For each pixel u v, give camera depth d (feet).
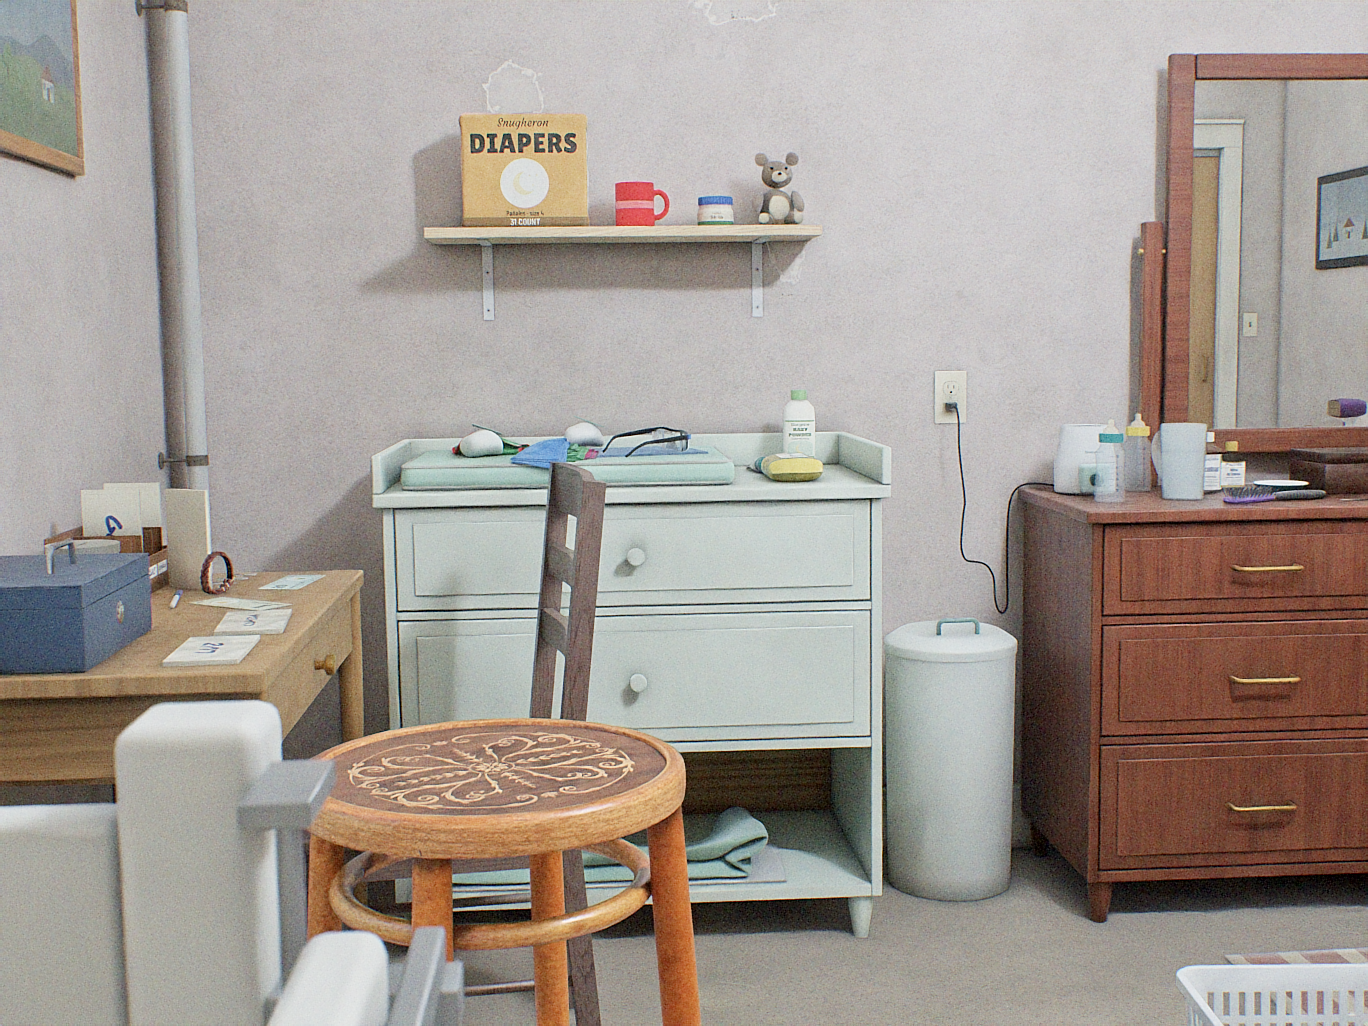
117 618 6.767
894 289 11.127
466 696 9.486
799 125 10.960
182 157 10.405
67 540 6.818
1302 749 9.996
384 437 10.997
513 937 4.324
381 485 9.291
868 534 9.560
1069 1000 8.925
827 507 9.525
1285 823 10.027
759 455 11.056
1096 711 9.878
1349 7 11.131
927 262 11.122
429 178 10.830
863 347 11.156
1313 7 11.114
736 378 11.118
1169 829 9.979
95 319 9.314
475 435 9.906
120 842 1.569
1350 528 9.862
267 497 10.987
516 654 9.479
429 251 10.882
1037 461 11.328
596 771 4.704
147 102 10.531
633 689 9.452
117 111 9.843
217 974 1.579
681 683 9.566
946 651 10.318
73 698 6.380
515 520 9.406
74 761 6.408
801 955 9.632
